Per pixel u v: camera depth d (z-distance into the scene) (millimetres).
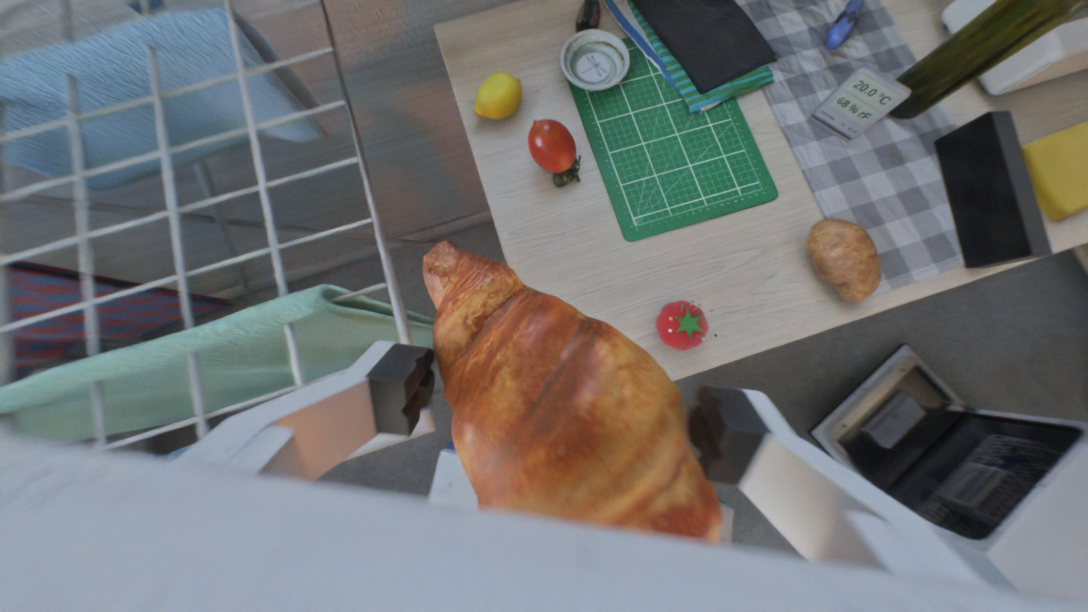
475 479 83
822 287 434
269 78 349
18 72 295
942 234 445
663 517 80
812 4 509
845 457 995
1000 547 741
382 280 1208
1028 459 965
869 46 496
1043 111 477
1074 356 1152
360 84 583
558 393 76
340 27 489
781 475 72
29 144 344
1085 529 747
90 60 300
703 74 472
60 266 785
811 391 1135
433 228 1165
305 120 406
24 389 245
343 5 464
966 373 1143
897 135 471
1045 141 449
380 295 1198
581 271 439
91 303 268
